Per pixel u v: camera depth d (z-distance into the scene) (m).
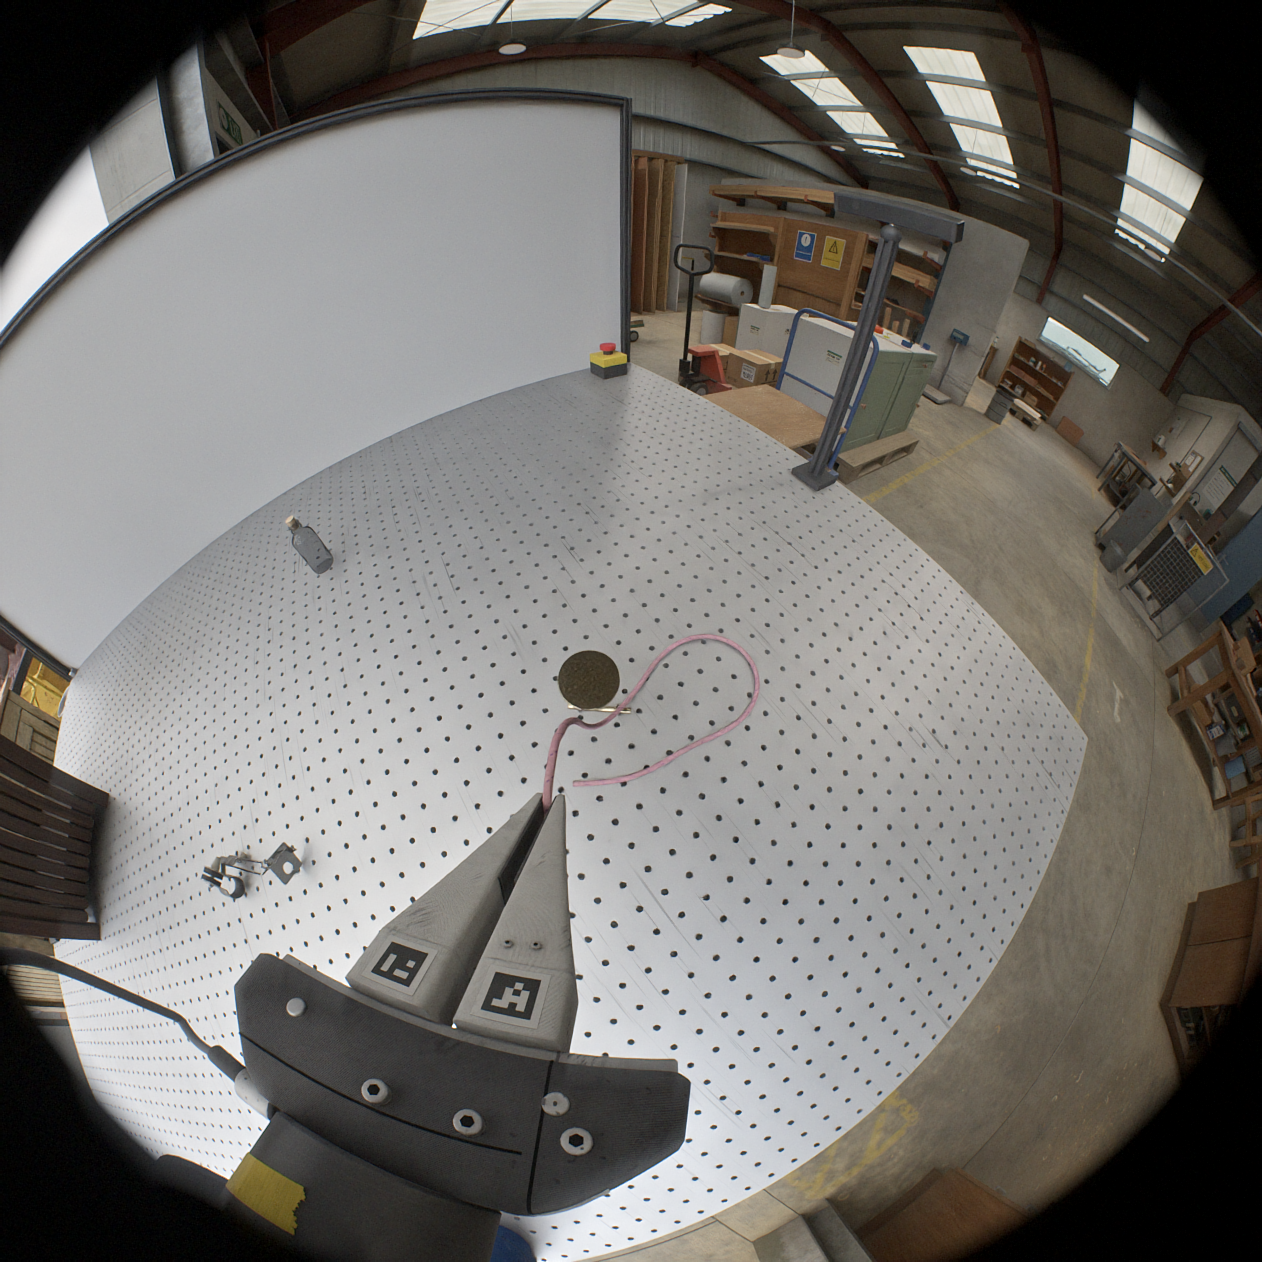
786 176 4.173
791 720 0.348
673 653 0.390
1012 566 1.778
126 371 0.185
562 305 0.683
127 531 0.337
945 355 3.299
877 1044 0.157
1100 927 0.515
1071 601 1.628
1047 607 1.588
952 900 0.227
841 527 0.510
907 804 0.291
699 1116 0.136
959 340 2.944
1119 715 1.112
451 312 0.567
